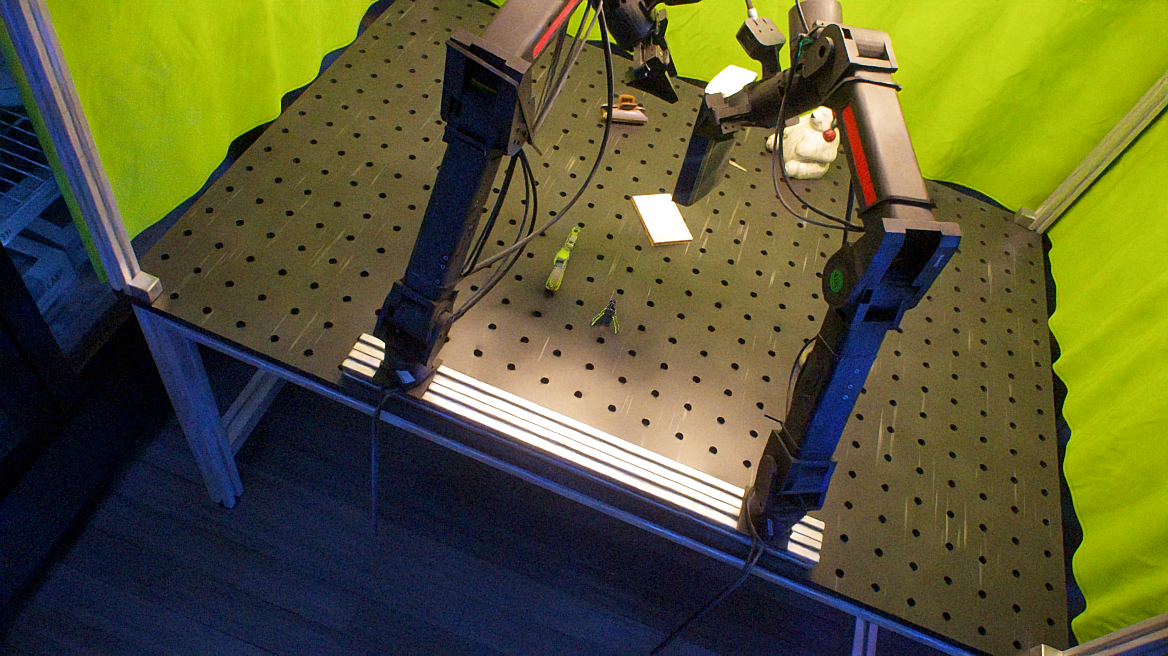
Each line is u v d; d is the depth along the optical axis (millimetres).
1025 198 1560
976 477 1172
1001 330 1373
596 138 1446
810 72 854
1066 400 1299
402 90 1413
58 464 1368
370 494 1736
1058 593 1082
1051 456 1227
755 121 990
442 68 1473
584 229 1303
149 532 1589
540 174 1359
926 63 1435
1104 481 1131
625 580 1742
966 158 1548
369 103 1375
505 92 771
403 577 1645
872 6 1394
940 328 1343
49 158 875
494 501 1787
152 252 1101
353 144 1308
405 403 1046
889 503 1112
